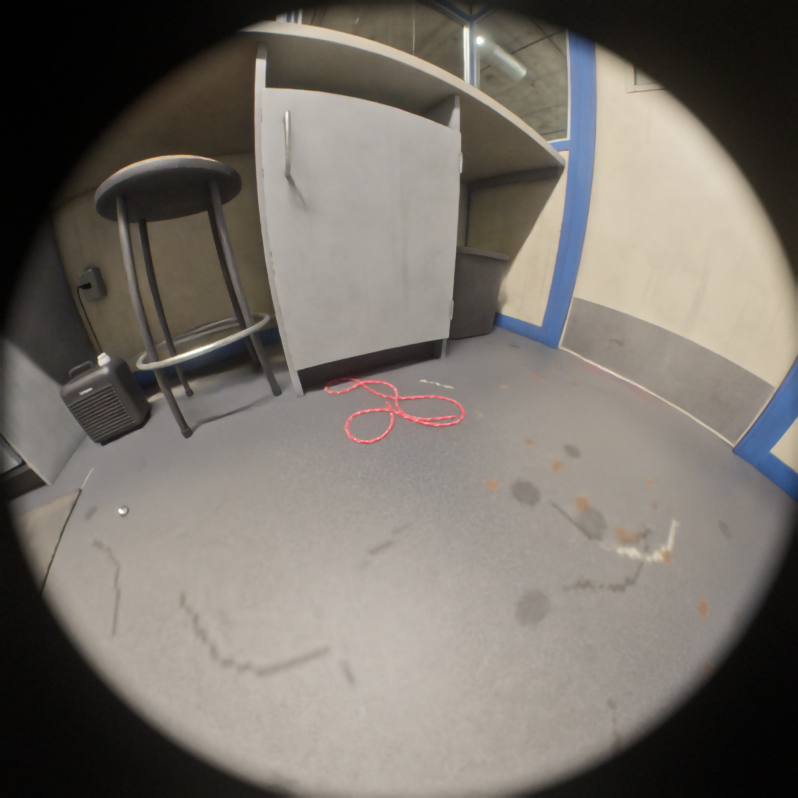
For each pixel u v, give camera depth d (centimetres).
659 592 15.3
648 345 57.4
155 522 23.8
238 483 33.7
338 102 21.4
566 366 78.2
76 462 27.7
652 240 42.1
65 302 26.9
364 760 6.4
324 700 11.3
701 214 23.6
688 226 29.2
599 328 73.5
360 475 37.2
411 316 60.3
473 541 27.5
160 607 14.1
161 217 29.7
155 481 30.4
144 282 49.0
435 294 60.2
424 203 43.5
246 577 21.2
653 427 46.0
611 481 33.3
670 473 32.1
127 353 55.6
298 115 20.5
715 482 26.5
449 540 27.8
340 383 63.2
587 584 19.8
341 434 45.6
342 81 22.7
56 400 25.3
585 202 54.3
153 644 9.9
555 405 55.1
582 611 17.2
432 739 8.4
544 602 19.4
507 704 10.6
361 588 22.3
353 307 50.5
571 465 37.7
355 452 41.6
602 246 59.0
